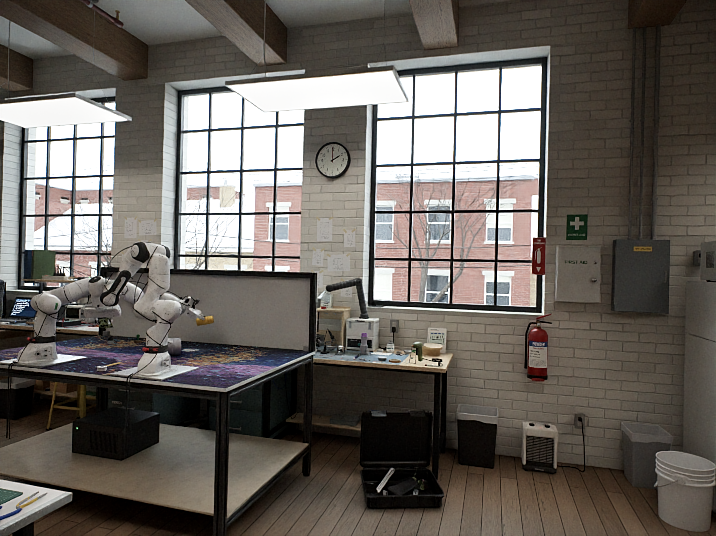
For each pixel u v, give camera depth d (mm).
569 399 3801
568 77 3827
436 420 3420
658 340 3637
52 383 4799
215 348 3491
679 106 3614
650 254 3566
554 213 3845
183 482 2765
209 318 3312
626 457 3524
